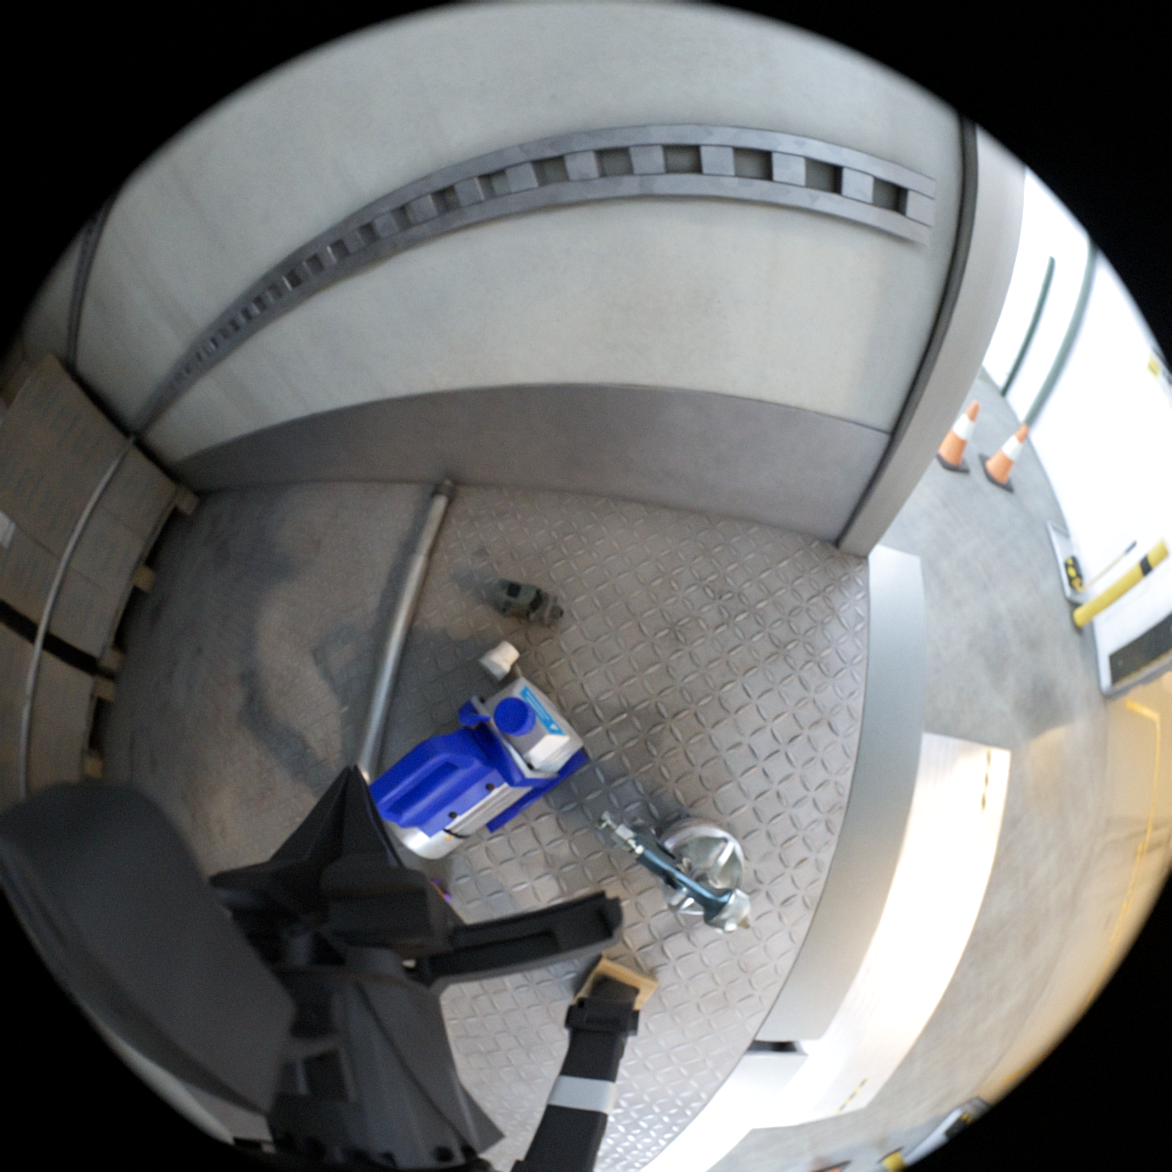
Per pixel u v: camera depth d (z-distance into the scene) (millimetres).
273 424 715
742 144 118
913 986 692
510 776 396
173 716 744
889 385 301
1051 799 809
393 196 207
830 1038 690
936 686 1264
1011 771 982
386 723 603
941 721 1201
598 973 382
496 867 481
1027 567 1300
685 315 337
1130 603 600
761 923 383
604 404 494
